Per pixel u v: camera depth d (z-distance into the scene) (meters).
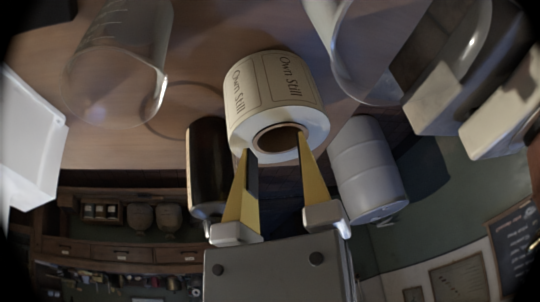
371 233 2.898
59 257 1.284
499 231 1.286
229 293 0.101
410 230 2.290
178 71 0.180
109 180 2.048
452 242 1.753
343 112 0.268
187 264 1.685
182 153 0.276
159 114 0.215
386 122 2.090
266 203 3.248
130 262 1.542
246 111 0.160
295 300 0.090
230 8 0.145
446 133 0.300
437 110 0.249
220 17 0.149
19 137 0.121
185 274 1.643
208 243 1.824
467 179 1.679
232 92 0.177
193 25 0.149
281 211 3.695
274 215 3.835
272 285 0.097
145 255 1.612
